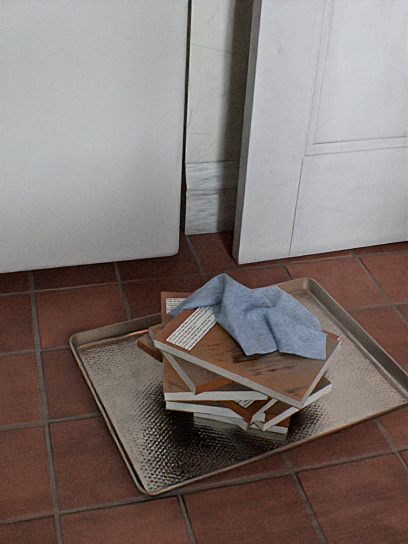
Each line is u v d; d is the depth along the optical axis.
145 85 1.044
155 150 1.110
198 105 1.265
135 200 1.151
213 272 1.294
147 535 0.820
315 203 1.277
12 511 0.837
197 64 1.220
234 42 1.214
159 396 1.016
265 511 0.859
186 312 0.978
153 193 1.153
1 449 0.917
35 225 1.128
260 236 1.279
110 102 1.045
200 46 1.203
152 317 1.139
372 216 1.339
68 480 0.883
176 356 0.920
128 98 1.049
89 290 1.224
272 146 1.180
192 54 1.207
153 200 1.160
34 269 1.179
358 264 1.338
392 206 1.341
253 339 0.923
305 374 0.881
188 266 1.304
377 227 1.359
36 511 0.839
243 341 0.903
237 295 0.975
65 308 1.178
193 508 0.858
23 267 1.167
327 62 1.136
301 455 0.937
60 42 0.975
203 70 1.229
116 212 1.155
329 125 1.206
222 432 0.964
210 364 0.894
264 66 1.092
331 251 1.372
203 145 1.313
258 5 1.045
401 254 1.377
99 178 1.112
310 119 1.177
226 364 0.891
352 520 0.852
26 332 1.121
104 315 1.168
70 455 0.917
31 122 1.030
